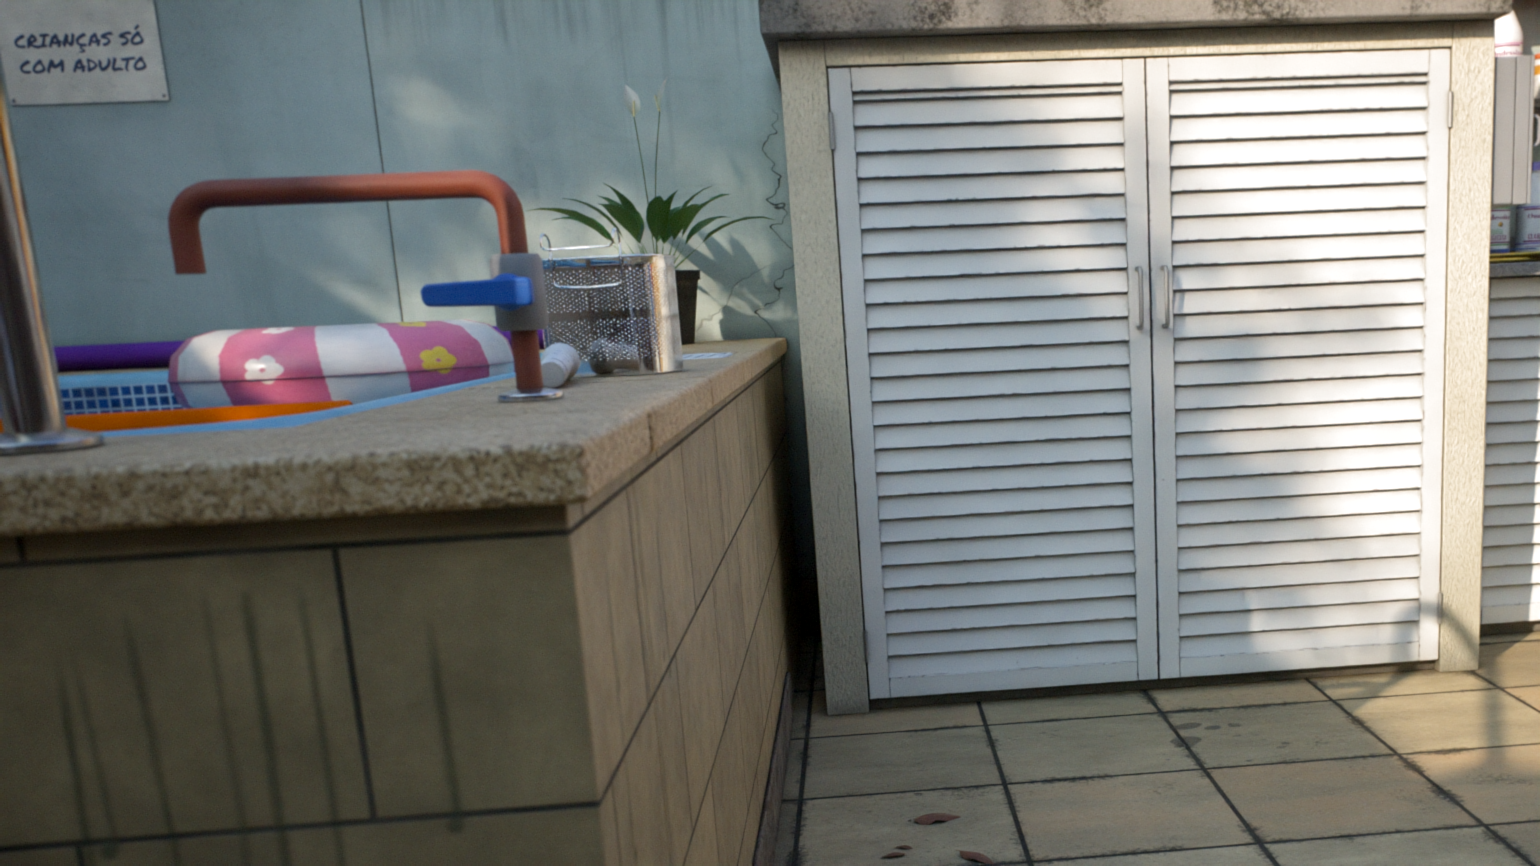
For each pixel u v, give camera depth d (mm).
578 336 1754
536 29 3445
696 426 1653
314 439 988
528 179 3514
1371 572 3127
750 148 3549
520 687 923
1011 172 2888
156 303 3490
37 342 983
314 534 890
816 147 2822
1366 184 2962
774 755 2461
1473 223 2981
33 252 983
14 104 3366
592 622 961
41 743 901
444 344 2516
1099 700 3087
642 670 1155
